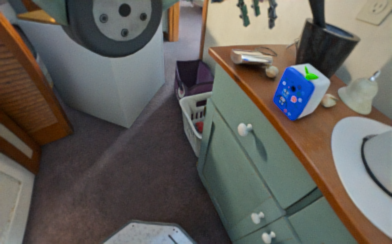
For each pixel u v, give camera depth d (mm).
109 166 1119
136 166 1141
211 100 653
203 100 1337
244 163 526
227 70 459
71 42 870
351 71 477
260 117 413
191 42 2401
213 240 887
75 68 1028
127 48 166
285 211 408
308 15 553
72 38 158
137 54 1130
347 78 497
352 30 437
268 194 442
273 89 402
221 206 849
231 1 943
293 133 317
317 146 301
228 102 537
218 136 676
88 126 1316
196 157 1224
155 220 934
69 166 1078
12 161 825
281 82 329
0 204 698
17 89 809
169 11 2030
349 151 293
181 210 986
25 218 805
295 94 306
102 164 1122
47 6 108
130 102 1247
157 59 1432
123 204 971
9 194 754
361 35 420
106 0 124
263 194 465
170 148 1254
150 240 646
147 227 679
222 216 849
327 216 274
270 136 395
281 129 332
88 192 986
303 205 347
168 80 1761
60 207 895
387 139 247
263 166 448
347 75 494
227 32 1096
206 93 1242
